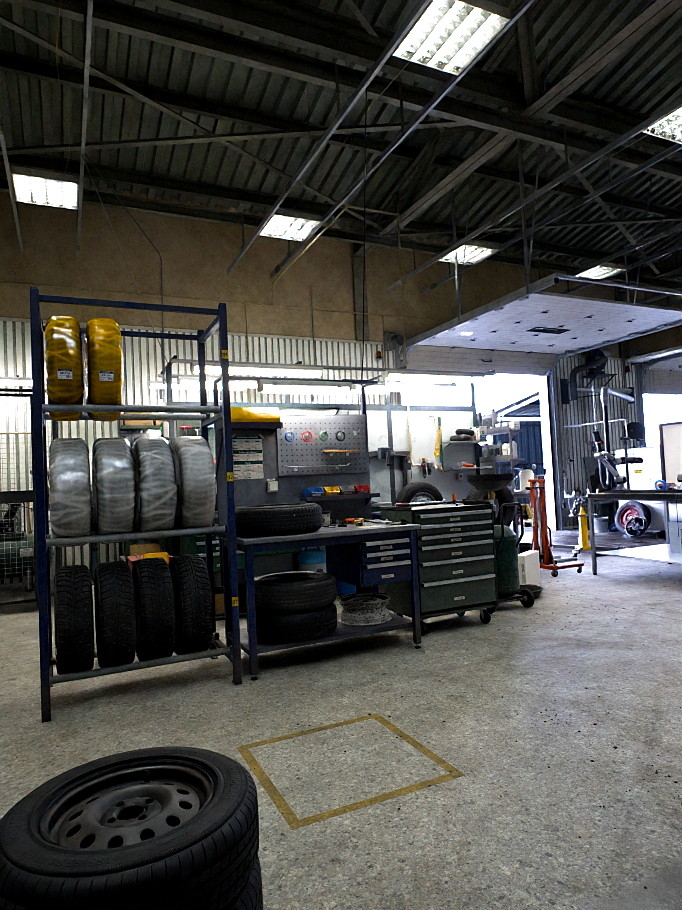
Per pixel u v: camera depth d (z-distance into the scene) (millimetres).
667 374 12428
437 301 10182
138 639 3298
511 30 6131
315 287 9207
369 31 5838
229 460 3324
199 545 4914
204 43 4595
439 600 4102
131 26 4363
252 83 6623
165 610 3161
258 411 3905
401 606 4222
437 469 6779
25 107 6533
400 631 4246
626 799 1950
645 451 9415
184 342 8291
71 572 3146
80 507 3012
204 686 3268
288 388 3947
